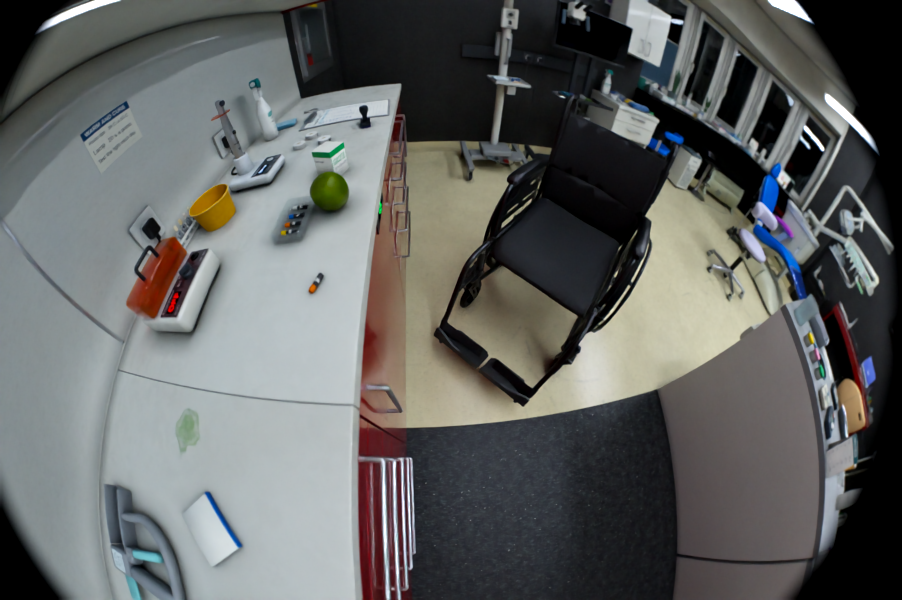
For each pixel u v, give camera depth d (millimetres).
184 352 308
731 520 336
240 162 504
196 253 352
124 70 153
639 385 1108
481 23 1331
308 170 566
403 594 451
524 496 887
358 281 373
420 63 1649
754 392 457
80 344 191
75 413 148
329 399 283
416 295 1447
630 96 1647
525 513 844
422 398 1147
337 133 691
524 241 959
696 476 652
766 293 1280
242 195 533
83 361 194
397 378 805
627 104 1531
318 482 230
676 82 1448
